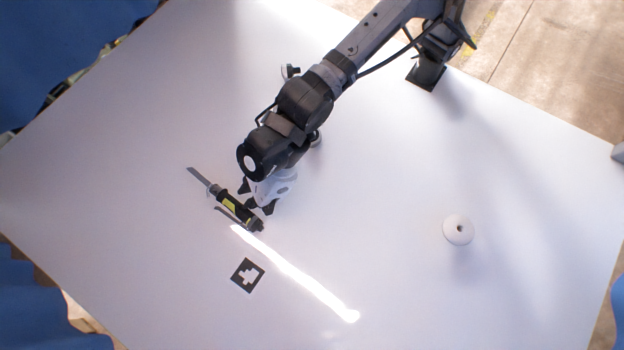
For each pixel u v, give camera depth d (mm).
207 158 760
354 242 682
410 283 650
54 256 682
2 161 767
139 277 663
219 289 652
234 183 736
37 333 542
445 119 788
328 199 718
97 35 863
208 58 870
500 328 617
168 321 632
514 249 671
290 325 625
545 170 734
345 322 625
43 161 765
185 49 883
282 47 880
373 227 693
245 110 808
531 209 701
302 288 650
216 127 791
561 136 765
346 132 779
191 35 902
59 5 743
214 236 692
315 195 722
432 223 694
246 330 623
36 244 692
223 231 696
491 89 817
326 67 408
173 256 678
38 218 714
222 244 685
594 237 677
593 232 680
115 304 645
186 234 695
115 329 628
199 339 619
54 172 754
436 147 760
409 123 785
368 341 613
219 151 767
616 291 624
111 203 724
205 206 717
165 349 614
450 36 647
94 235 697
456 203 709
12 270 627
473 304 633
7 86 736
